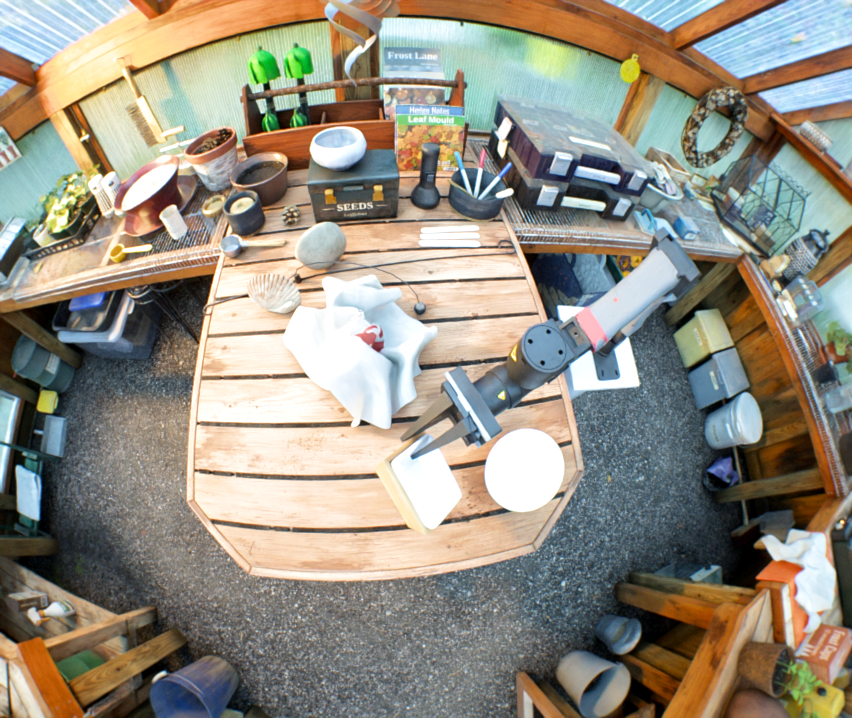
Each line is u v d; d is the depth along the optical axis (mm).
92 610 570
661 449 1186
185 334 1539
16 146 587
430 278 706
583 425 1302
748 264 858
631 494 1092
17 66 353
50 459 1075
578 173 705
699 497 1008
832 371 452
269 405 564
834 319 532
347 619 893
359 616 903
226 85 815
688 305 1357
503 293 689
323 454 522
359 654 800
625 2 508
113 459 1155
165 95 771
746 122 694
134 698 394
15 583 497
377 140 856
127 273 773
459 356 615
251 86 843
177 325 1562
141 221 840
